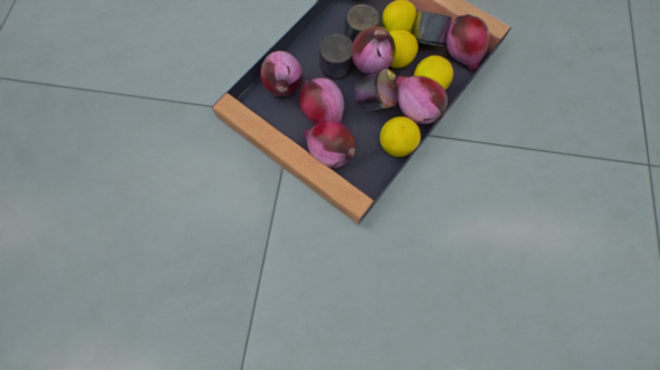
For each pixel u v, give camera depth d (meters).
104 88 0.710
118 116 0.690
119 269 0.602
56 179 0.652
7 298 0.590
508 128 0.672
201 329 0.572
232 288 0.590
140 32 0.750
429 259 0.601
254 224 0.622
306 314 0.577
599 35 0.733
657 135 0.664
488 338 0.562
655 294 0.579
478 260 0.599
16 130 0.684
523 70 0.710
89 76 0.719
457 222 0.619
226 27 0.751
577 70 0.709
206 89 0.706
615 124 0.672
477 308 0.576
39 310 0.583
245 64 0.723
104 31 0.752
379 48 0.610
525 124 0.674
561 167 0.647
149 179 0.650
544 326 0.567
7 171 0.658
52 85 0.713
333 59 0.662
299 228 0.619
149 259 0.606
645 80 0.700
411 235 0.613
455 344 0.560
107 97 0.703
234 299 0.585
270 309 0.580
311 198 0.635
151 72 0.720
